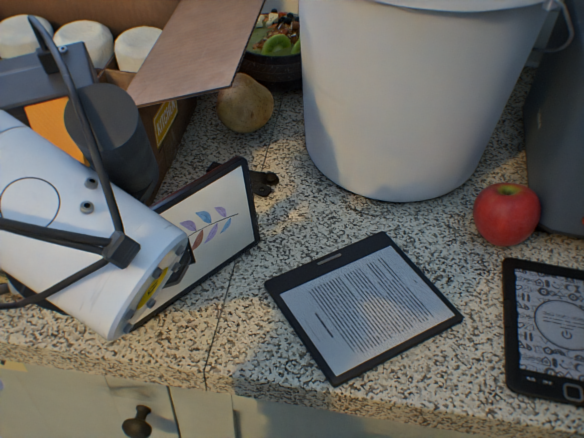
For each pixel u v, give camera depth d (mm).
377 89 582
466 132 626
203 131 801
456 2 481
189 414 666
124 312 268
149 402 661
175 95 542
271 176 724
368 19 532
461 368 557
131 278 265
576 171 590
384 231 677
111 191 262
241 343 572
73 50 403
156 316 592
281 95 863
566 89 618
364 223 686
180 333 579
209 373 551
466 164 679
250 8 629
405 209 703
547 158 642
